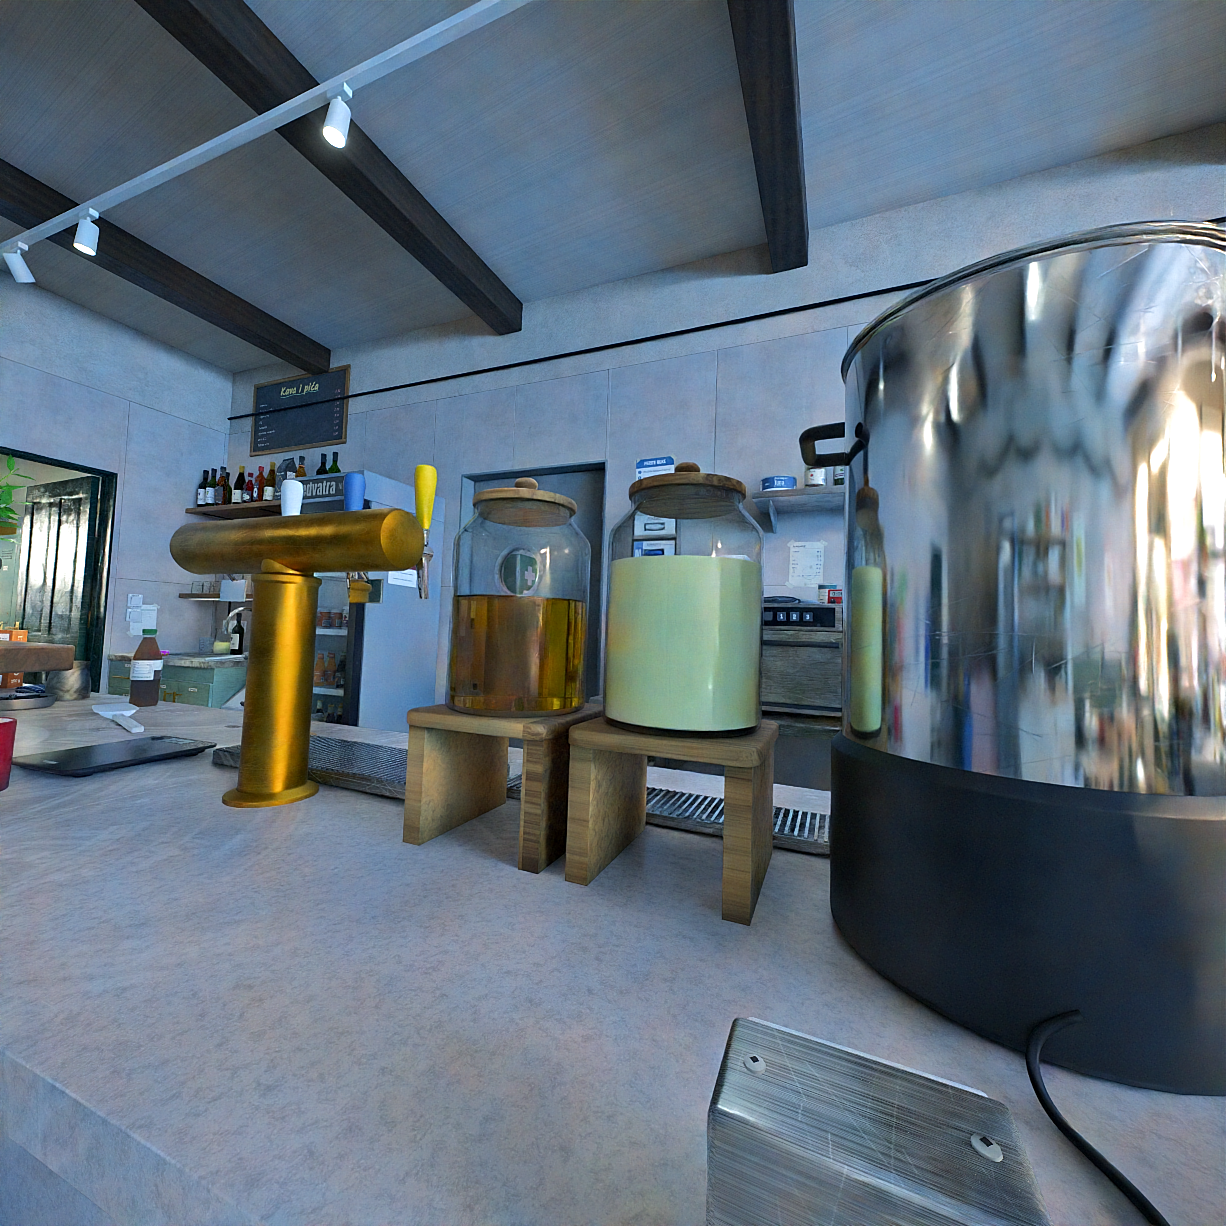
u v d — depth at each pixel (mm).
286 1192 237
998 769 341
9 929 427
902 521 397
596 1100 285
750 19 1570
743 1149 169
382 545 668
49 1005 346
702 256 2761
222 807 710
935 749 367
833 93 1937
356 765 842
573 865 528
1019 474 345
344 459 3721
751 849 466
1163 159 2080
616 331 2949
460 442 3331
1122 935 306
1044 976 318
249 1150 255
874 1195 154
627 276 2932
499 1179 244
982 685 349
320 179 2384
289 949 407
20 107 2132
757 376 2629
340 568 721
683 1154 258
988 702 347
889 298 2419
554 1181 244
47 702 1434
